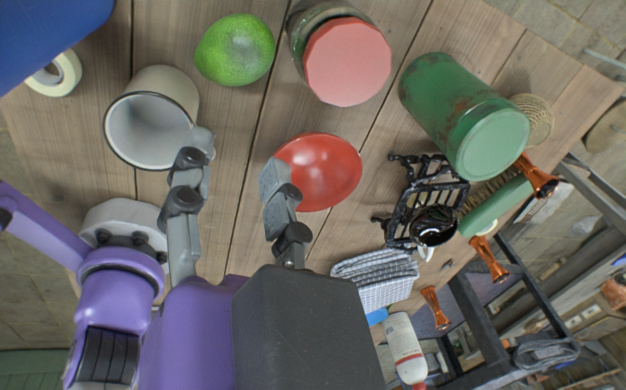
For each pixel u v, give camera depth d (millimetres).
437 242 469
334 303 78
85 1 190
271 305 66
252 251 551
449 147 289
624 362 2715
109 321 330
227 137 382
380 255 617
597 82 427
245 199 461
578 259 1238
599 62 1333
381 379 69
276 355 59
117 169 378
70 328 2122
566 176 1319
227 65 249
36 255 1512
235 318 76
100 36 267
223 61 247
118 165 374
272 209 153
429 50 348
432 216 415
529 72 392
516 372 920
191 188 120
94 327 328
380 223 567
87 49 272
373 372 69
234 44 237
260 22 244
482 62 370
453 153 285
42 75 269
